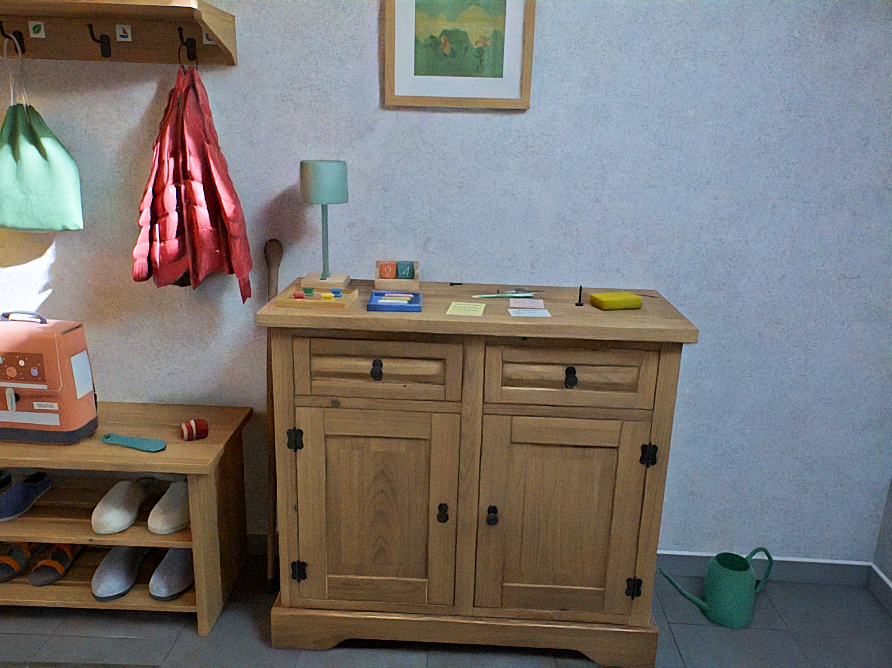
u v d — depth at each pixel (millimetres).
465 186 1768
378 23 1673
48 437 1669
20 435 1677
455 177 1763
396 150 1751
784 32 1646
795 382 1875
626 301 1582
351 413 1559
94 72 1729
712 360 1867
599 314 1547
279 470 1604
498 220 1788
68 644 1715
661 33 1656
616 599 1662
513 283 1831
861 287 1799
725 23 1645
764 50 1658
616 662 1685
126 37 1685
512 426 1553
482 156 1747
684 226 1774
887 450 1917
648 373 1507
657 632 1659
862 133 1699
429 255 1820
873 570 1988
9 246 1857
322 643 1703
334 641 1700
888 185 1730
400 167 1762
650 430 1549
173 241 1711
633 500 1590
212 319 1890
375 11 1666
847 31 1641
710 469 1952
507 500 1611
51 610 1829
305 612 1687
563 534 1622
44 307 1899
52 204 1730
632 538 1616
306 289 1591
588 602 1667
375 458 1589
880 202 1741
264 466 2004
